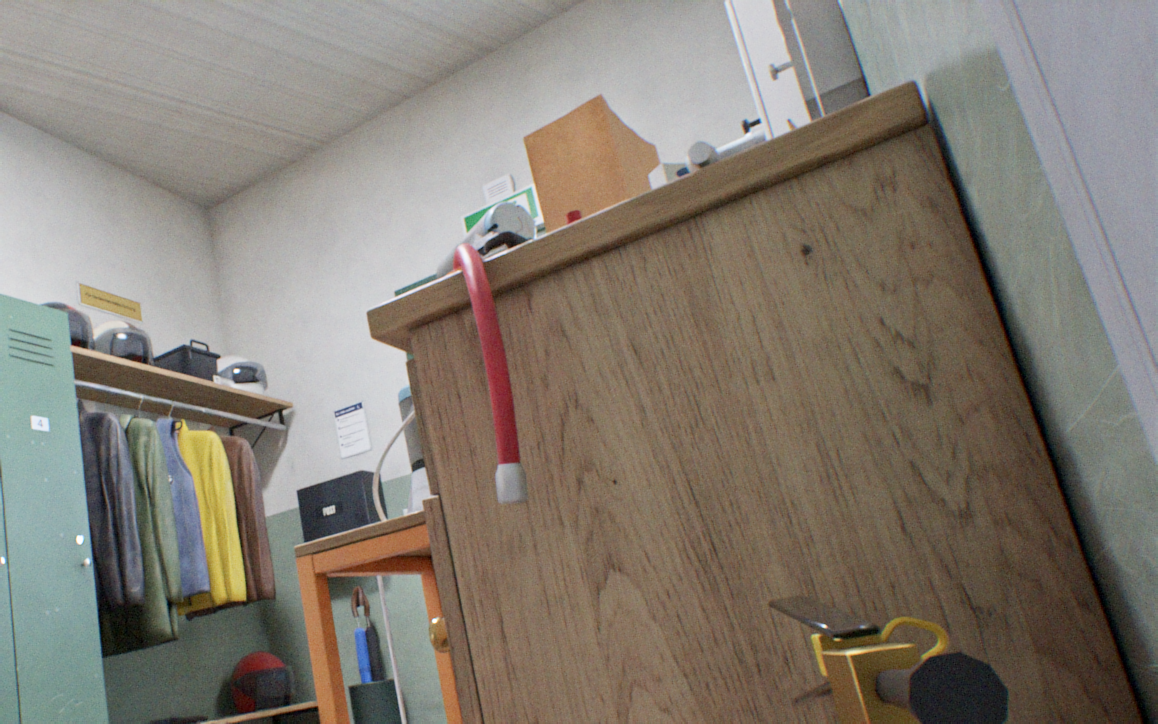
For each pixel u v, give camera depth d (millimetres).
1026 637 557
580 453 729
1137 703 547
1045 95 265
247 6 3303
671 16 3360
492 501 768
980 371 584
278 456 4207
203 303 4393
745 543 653
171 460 3258
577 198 1115
